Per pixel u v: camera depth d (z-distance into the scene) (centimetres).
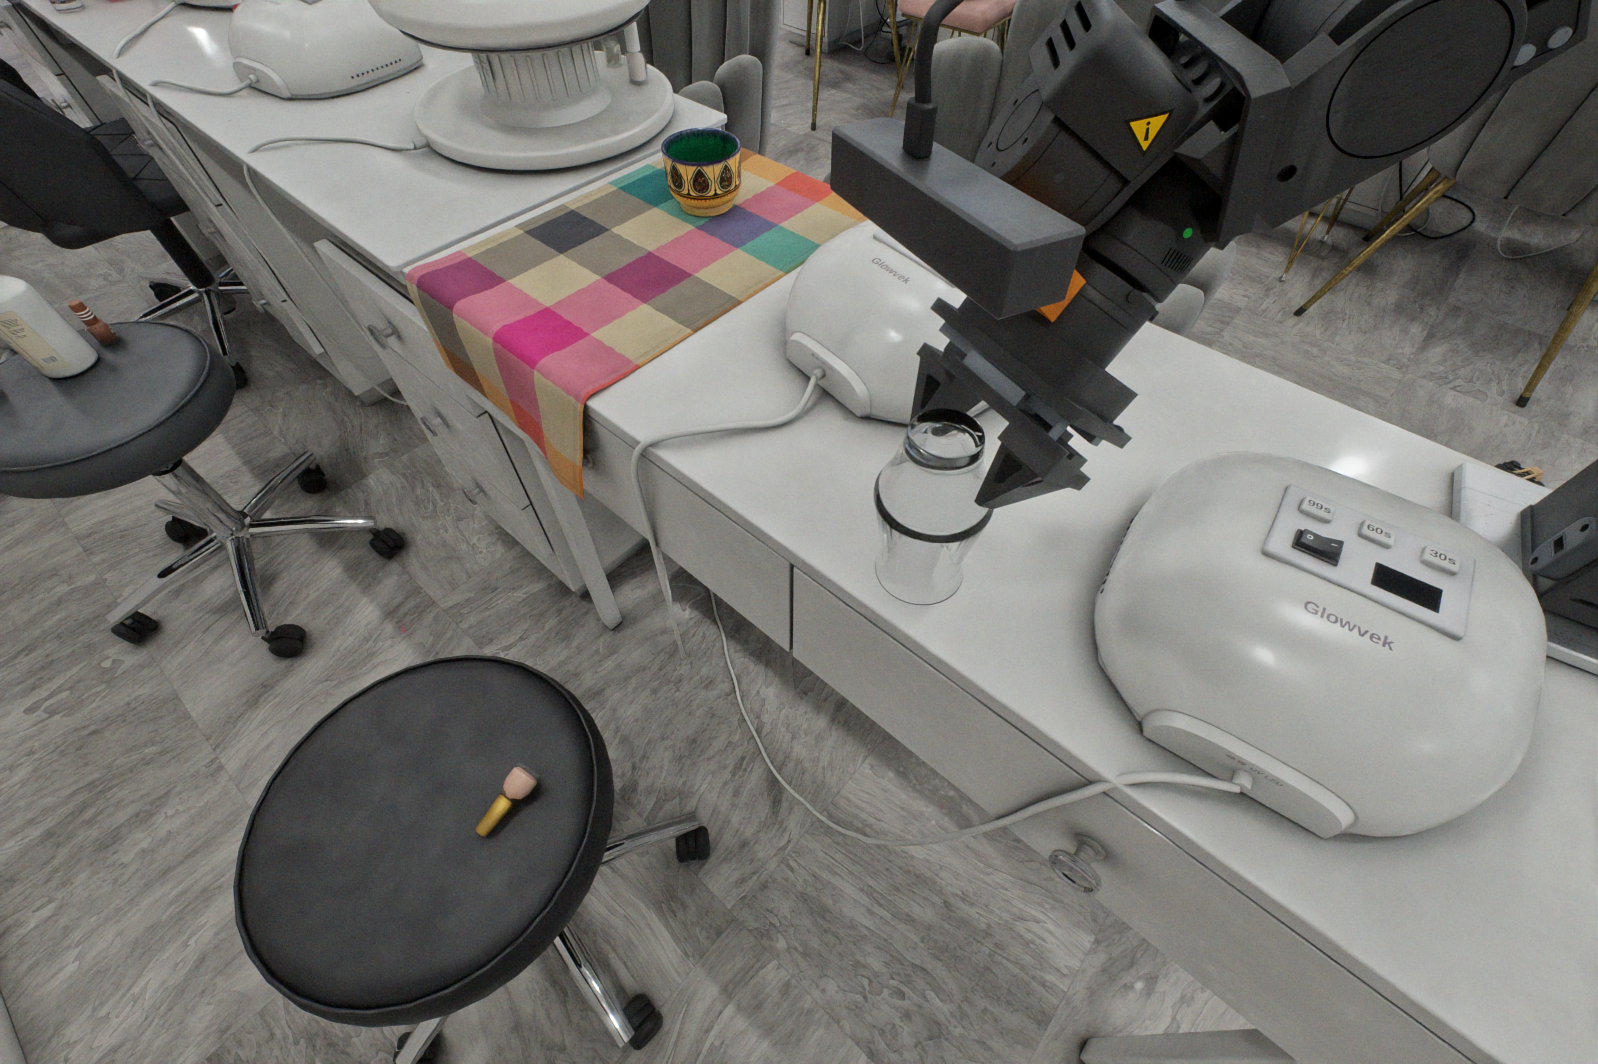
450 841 65.6
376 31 99.5
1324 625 37.8
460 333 71.1
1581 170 143.9
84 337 111.1
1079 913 104.8
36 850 109.9
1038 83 27.2
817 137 263.0
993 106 117.3
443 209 81.2
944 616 48.2
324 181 85.0
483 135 87.6
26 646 131.4
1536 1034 34.2
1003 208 23.3
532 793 68.2
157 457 102.2
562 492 101.8
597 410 60.8
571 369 63.4
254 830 66.6
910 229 26.1
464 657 78.3
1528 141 147.0
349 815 66.9
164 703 124.6
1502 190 155.7
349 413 170.2
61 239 140.9
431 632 133.4
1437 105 23.9
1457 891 37.9
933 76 111.8
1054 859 47.1
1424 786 35.8
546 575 141.5
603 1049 94.6
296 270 142.4
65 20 116.9
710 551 62.9
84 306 105.5
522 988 98.8
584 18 76.0
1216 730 39.4
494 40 74.9
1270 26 27.1
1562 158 144.7
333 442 164.2
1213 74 26.3
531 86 86.6
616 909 104.8
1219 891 40.7
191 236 195.3
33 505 152.1
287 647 127.2
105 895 106.0
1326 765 37.1
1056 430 31.5
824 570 50.5
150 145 128.1
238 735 121.0
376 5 76.5
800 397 61.8
